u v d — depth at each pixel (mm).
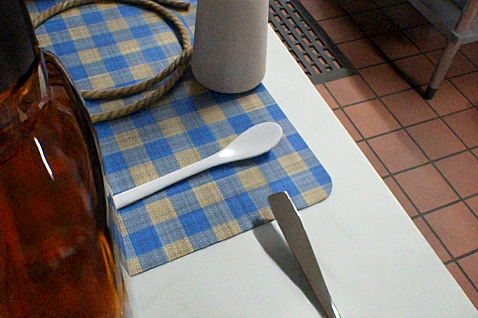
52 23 406
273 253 290
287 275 282
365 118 1648
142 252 283
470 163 1558
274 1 2033
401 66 1833
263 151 326
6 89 84
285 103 370
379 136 1601
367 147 1567
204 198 309
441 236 1378
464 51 1920
